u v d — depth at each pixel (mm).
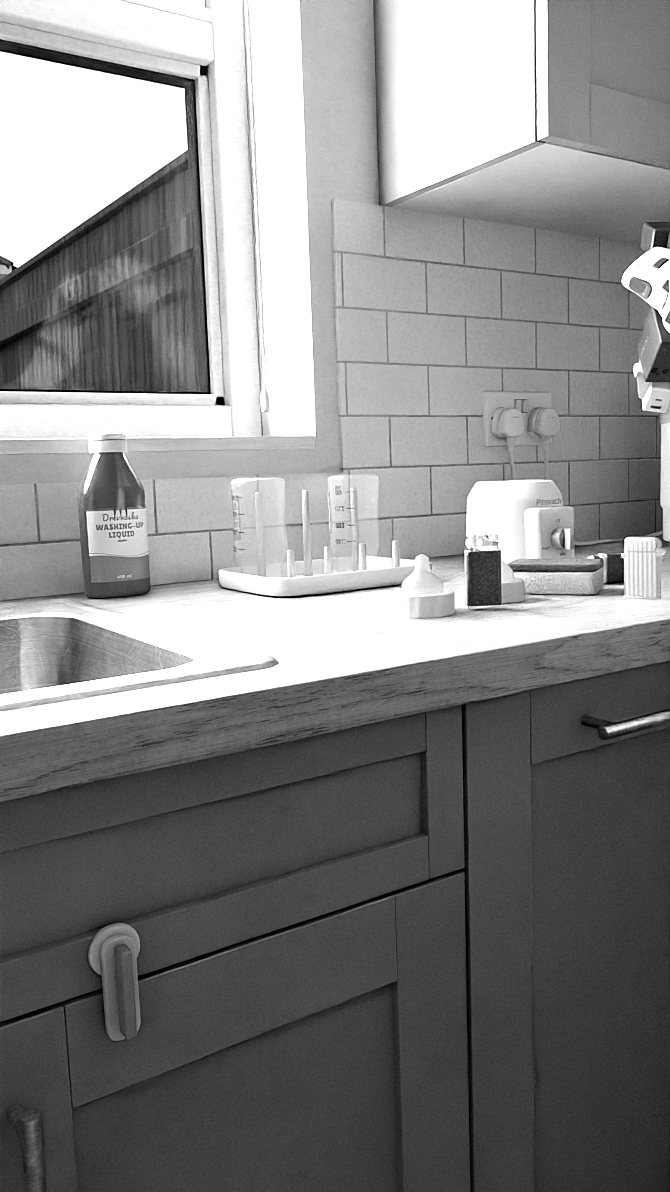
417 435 1452
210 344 1449
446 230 1447
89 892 611
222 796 649
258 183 1421
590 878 875
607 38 1160
